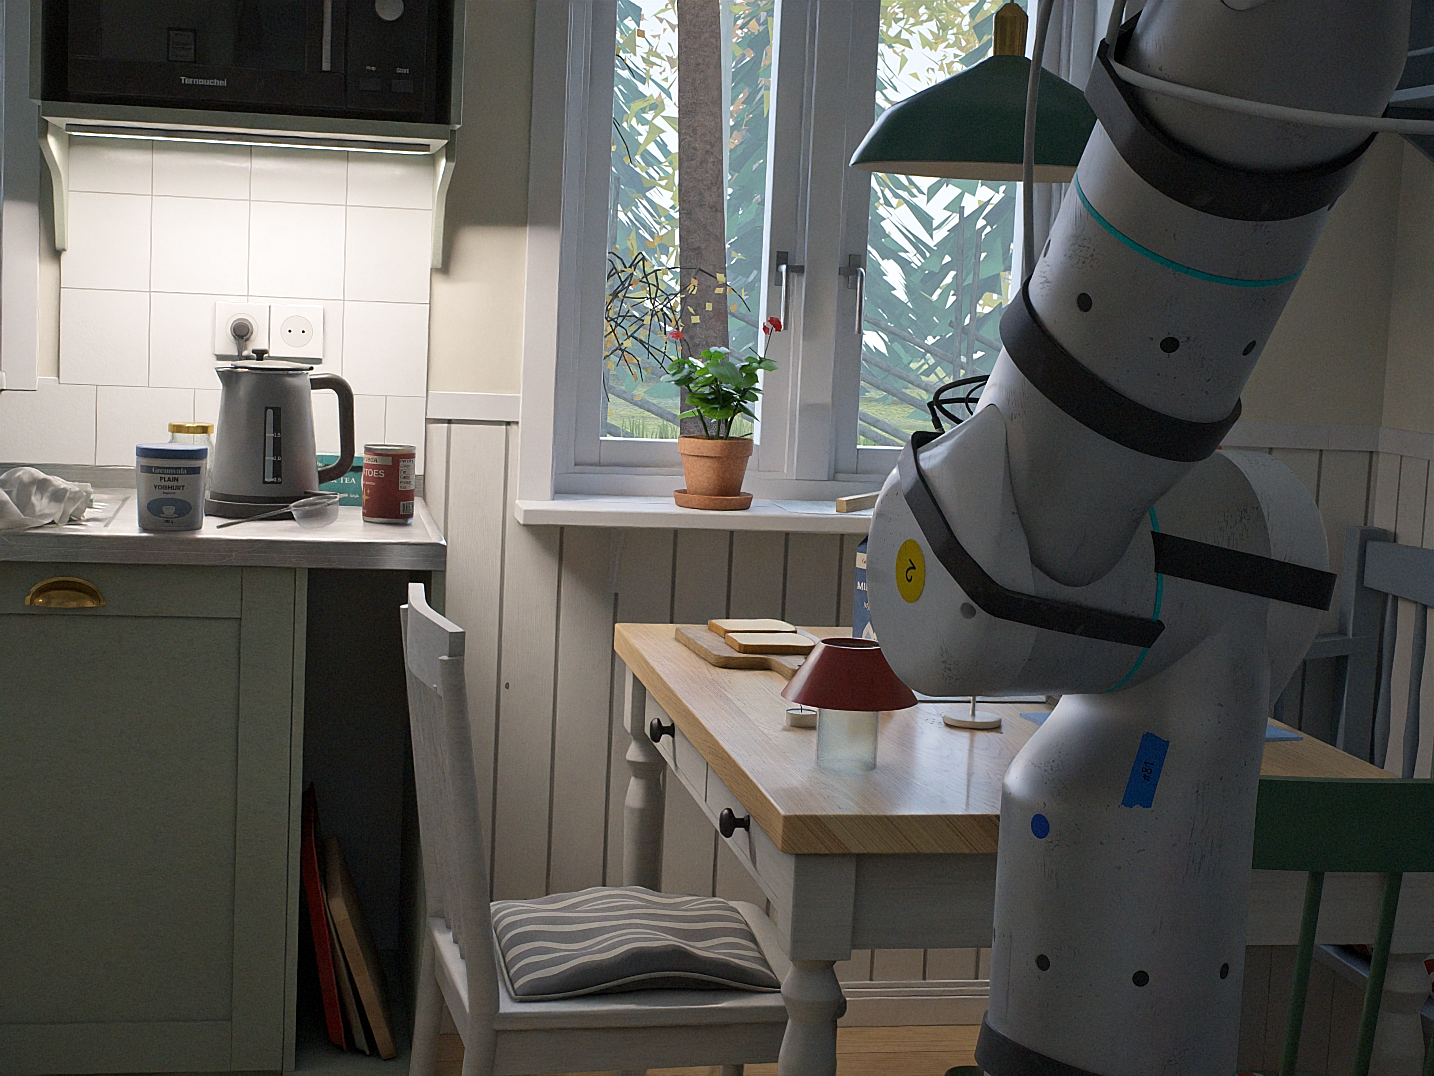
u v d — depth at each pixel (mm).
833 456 3848
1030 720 2714
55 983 3007
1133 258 899
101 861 2999
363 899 3632
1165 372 922
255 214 3483
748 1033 2522
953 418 2666
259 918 3040
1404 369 3811
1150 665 1038
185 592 2970
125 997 3027
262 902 3038
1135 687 1054
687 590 3693
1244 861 1065
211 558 2932
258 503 3166
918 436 1052
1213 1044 1062
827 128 3766
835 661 2354
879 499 1067
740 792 2377
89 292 3451
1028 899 1067
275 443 3169
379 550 2971
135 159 3440
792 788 2284
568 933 2609
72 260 3441
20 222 3418
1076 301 926
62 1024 3010
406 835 3475
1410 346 3793
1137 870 1037
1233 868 1056
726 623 3179
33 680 2955
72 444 3473
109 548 2906
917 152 2606
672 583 3687
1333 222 3826
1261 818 1830
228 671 3001
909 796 2273
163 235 3461
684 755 2935
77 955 3008
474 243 3561
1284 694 3830
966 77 2679
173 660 2985
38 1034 3004
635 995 2519
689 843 3745
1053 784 1059
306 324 3509
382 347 3544
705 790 2784
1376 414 3883
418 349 3555
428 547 2983
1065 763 1063
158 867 3015
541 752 3680
